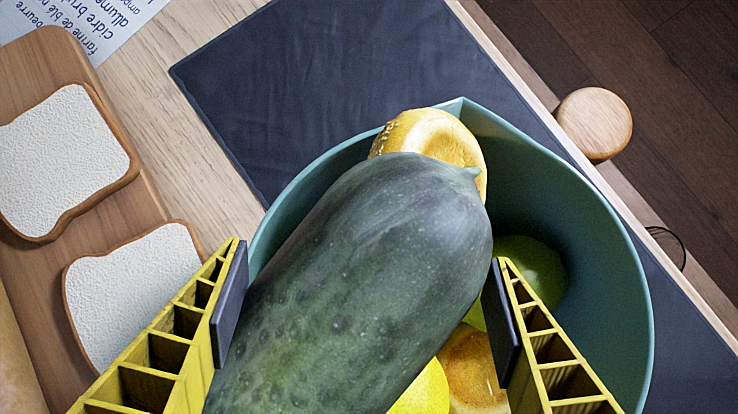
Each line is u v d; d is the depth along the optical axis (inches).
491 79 16.90
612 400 4.33
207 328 4.76
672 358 15.50
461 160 10.38
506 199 13.79
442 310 5.27
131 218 15.51
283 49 17.09
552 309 12.26
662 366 15.46
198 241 15.07
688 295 15.82
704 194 46.25
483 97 16.80
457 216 5.21
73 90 15.65
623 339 11.15
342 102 16.79
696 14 48.96
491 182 13.46
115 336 14.52
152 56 17.10
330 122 16.69
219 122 16.68
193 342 4.52
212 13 17.33
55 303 15.14
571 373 4.70
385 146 9.43
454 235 5.14
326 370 5.14
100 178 15.22
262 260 11.52
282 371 5.16
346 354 5.14
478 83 16.88
